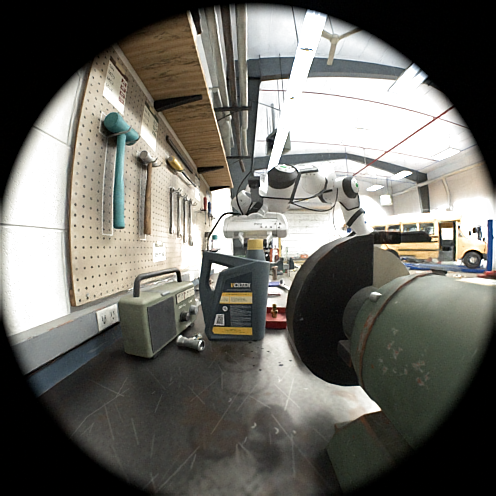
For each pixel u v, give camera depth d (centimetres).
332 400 27.9
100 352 41.4
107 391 28.5
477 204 774.3
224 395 30.8
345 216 94.5
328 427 22.5
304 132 880.6
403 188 1390.8
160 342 43.5
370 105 649.0
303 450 19.3
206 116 86.1
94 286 42.5
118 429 21.0
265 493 14.2
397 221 894.1
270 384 33.7
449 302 9.5
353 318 24.9
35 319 26.8
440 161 933.0
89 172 39.4
